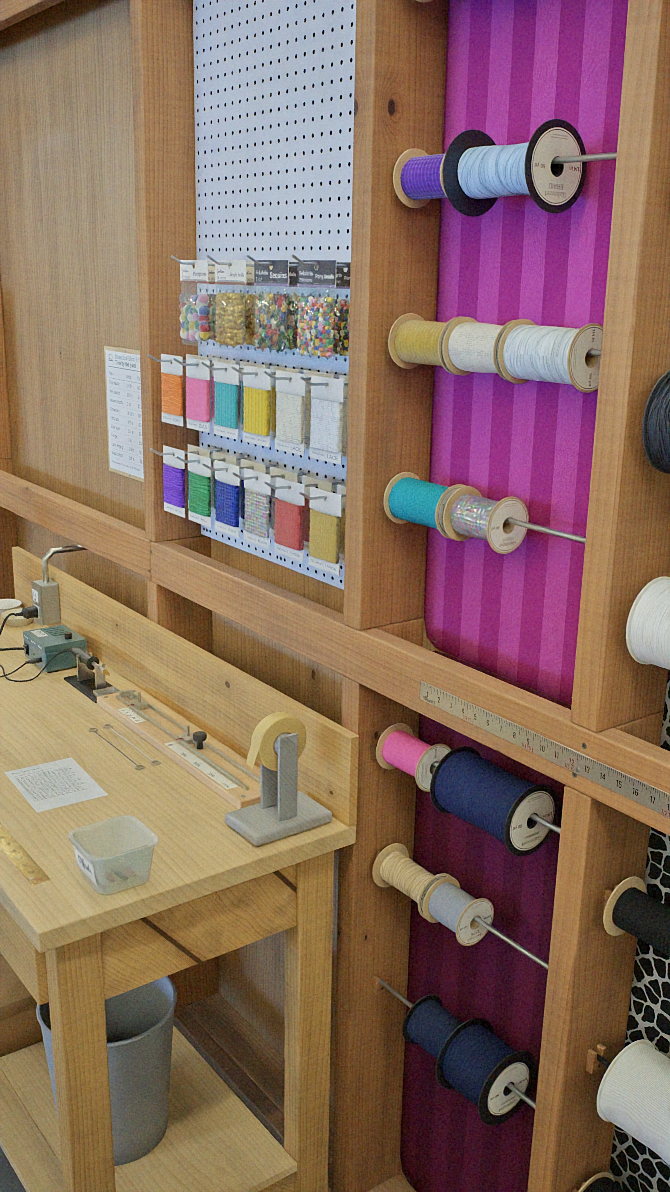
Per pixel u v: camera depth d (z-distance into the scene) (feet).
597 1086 5.091
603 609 4.276
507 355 4.594
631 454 4.114
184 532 7.484
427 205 5.219
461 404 5.365
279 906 5.831
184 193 6.883
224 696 6.764
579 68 4.470
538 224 4.785
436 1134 6.524
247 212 6.462
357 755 5.777
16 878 5.305
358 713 5.754
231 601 6.640
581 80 4.472
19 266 9.695
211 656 6.886
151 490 7.287
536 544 5.105
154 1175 6.268
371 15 4.812
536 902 5.488
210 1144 6.507
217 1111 6.770
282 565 6.757
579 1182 5.216
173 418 6.894
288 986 6.127
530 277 4.874
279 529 6.060
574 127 4.540
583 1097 5.041
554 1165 5.040
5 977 7.388
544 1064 4.977
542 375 4.510
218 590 6.750
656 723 4.644
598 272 4.561
